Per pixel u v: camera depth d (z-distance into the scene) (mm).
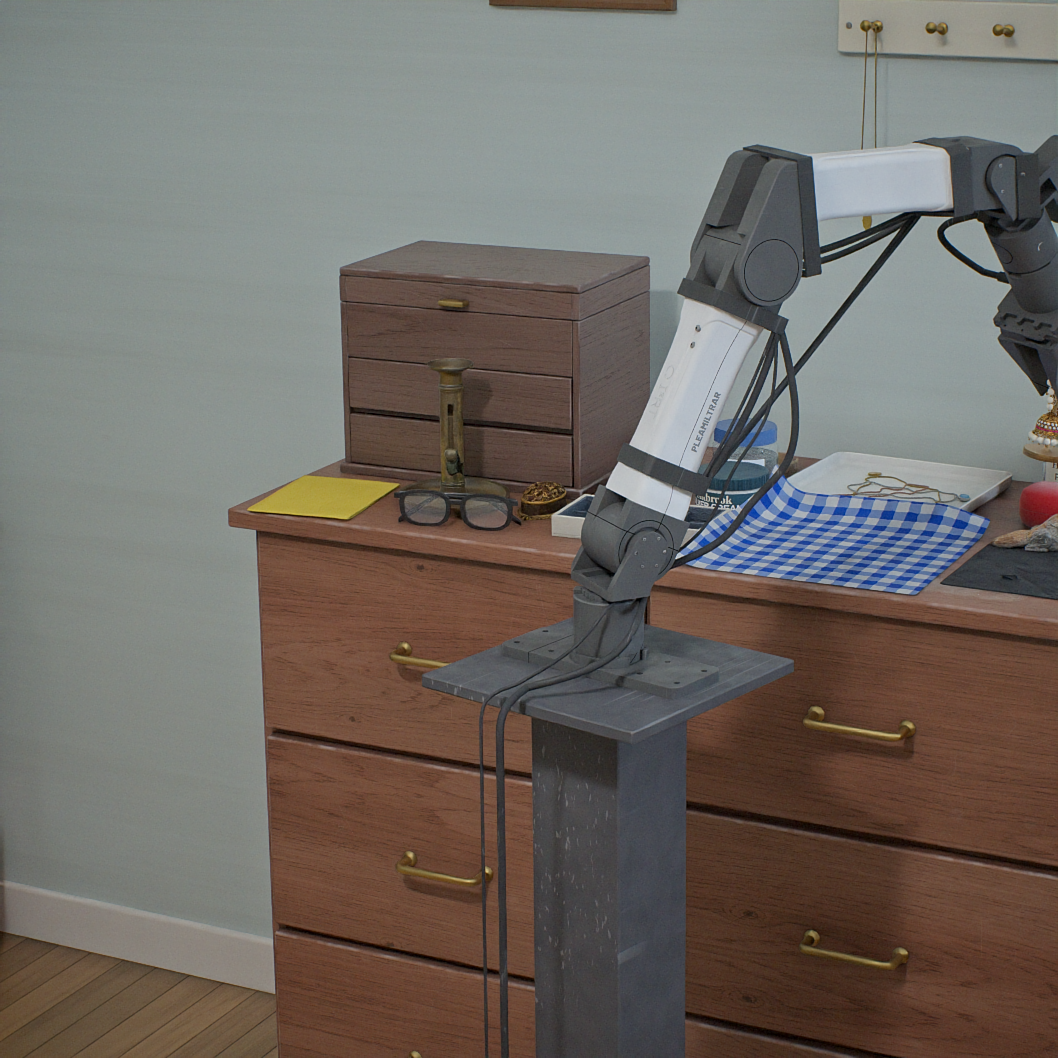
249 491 3477
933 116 2917
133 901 3752
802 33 2964
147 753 3671
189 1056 3488
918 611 2536
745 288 2243
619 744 2277
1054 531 2672
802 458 3069
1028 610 2501
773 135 3010
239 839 3634
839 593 2570
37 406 3606
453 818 2869
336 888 2968
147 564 3587
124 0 3374
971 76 2886
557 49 3109
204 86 3350
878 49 2911
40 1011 3621
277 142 3321
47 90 3465
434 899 2909
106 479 3583
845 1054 2719
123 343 3512
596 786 2303
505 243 3206
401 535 2790
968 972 2626
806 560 2665
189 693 3610
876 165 2293
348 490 2938
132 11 3372
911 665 2570
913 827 2614
